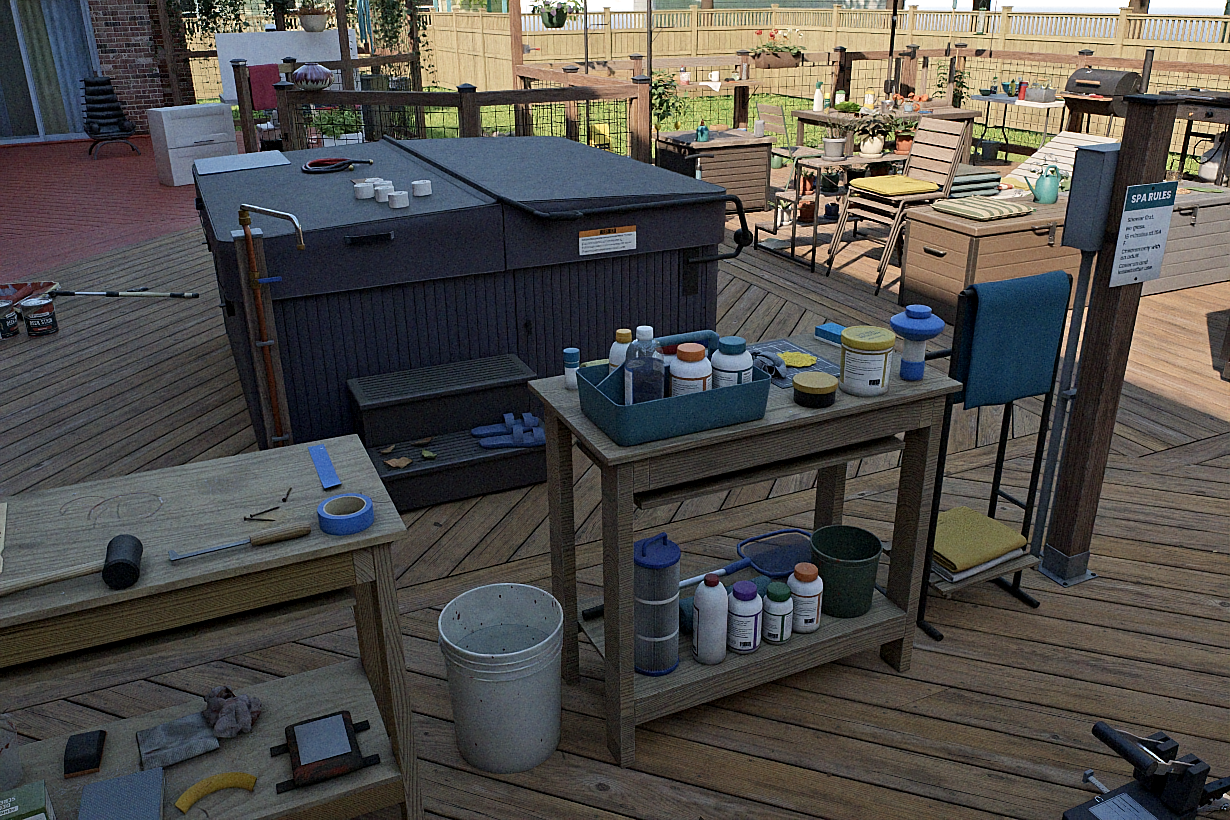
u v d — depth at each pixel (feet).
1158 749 7.153
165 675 8.944
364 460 7.066
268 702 7.597
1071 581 10.152
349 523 6.057
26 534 6.128
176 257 23.776
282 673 8.959
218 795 6.699
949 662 8.984
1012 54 34.938
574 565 8.318
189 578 5.653
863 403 7.420
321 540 6.024
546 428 8.015
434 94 21.586
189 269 22.665
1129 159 8.634
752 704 8.493
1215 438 13.391
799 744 8.027
